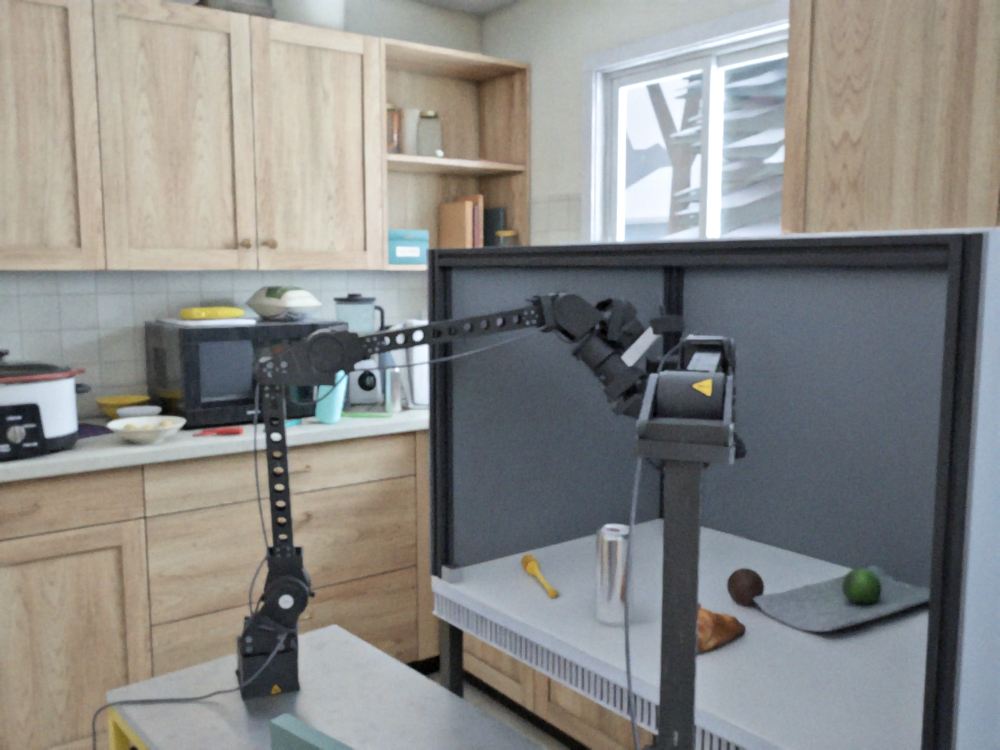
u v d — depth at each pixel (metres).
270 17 2.790
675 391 0.881
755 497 1.795
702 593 1.513
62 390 2.258
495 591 1.522
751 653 1.277
